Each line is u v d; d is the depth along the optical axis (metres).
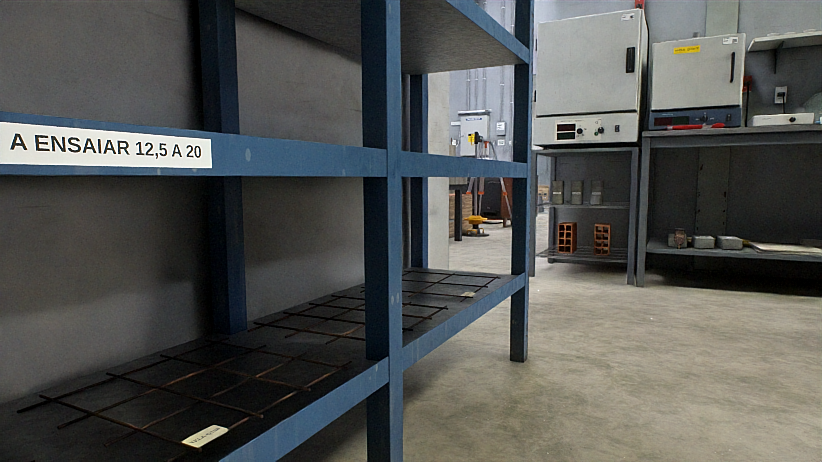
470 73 9.428
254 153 0.606
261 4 1.101
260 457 0.637
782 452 1.187
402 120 1.882
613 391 1.532
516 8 1.671
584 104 3.100
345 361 0.928
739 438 1.252
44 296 0.833
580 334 2.094
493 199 7.232
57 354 0.854
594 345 1.955
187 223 1.071
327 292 1.518
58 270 0.850
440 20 1.218
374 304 0.920
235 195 1.085
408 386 1.576
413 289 1.534
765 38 2.975
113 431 0.673
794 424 1.322
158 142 0.493
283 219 1.333
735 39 2.790
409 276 1.740
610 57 3.011
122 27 0.929
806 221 3.189
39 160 0.402
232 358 0.938
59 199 0.846
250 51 1.206
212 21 1.028
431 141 2.111
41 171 0.403
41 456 0.613
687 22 3.371
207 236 1.118
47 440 0.651
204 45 1.043
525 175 1.694
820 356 1.823
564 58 3.126
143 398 0.775
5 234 0.780
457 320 1.208
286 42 1.314
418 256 1.917
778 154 3.221
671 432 1.283
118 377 0.841
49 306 0.840
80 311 0.884
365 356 0.954
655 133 2.863
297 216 1.382
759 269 3.323
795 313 2.402
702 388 1.551
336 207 1.539
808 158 3.155
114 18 0.915
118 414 0.722
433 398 1.489
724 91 2.835
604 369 1.709
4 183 0.776
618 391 1.532
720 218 3.376
